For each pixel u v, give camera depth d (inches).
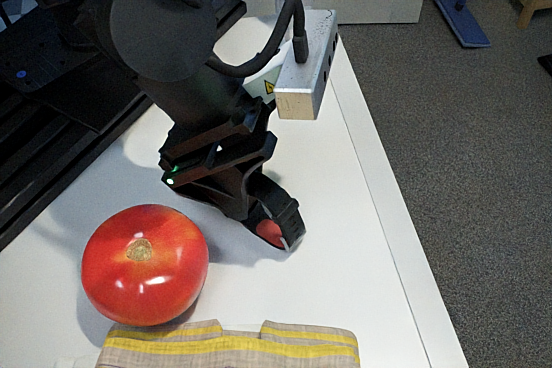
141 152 21.58
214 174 16.24
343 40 77.41
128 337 16.68
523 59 74.98
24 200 18.86
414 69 73.94
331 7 76.15
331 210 19.97
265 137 14.23
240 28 25.89
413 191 62.39
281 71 12.85
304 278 18.41
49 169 19.27
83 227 19.60
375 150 21.73
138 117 22.52
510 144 66.32
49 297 18.06
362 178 20.80
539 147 66.03
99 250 15.78
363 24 79.41
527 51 75.91
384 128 67.88
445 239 58.76
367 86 72.12
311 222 19.68
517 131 67.51
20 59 21.48
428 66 74.26
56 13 20.45
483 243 58.46
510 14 80.57
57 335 17.31
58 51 21.74
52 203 20.20
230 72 12.88
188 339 16.46
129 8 10.51
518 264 57.00
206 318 17.61
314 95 12.42
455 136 67.09
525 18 76.95
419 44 76.85
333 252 18.98
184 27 11.12
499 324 53.27
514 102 70.34
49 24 23.31
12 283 18.35
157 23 10.84
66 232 19.48
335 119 22.54
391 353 16.93
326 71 13.63
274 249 19.05
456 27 76.33
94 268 15.48
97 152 21.19
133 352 15.96
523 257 57.47
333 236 19.34
